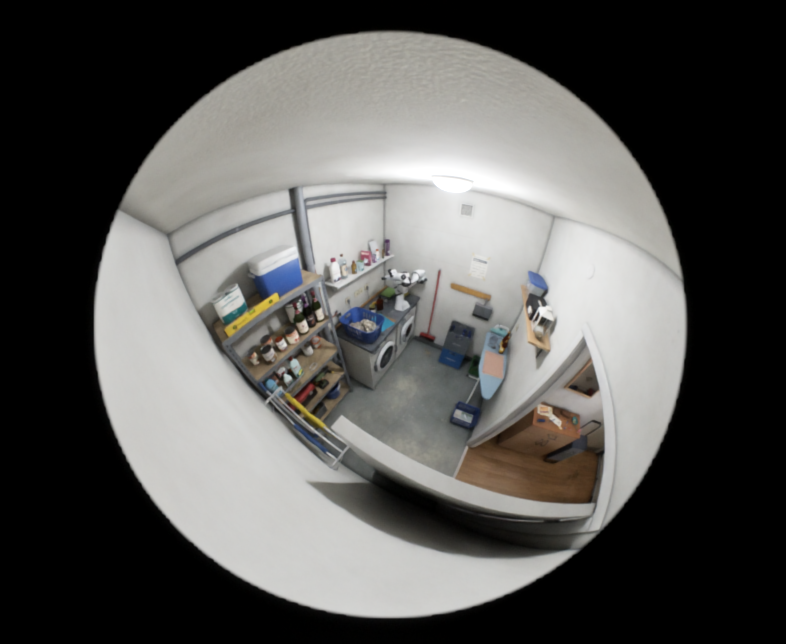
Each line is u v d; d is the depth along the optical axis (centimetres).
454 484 25.8
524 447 150.6
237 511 5.2
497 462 160.9
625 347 24.9
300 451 61.2
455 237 195.4
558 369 74.8
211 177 16.4
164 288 21.7
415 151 34.4
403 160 47.5
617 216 13.1
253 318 94.0
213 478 6.5
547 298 121.1
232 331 82.4
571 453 106.7
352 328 193.4
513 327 216.3
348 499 35.5
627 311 25.7
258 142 13.2
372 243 222.6
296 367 150.6
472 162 36.3
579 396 107.4
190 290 67.0
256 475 14.6
